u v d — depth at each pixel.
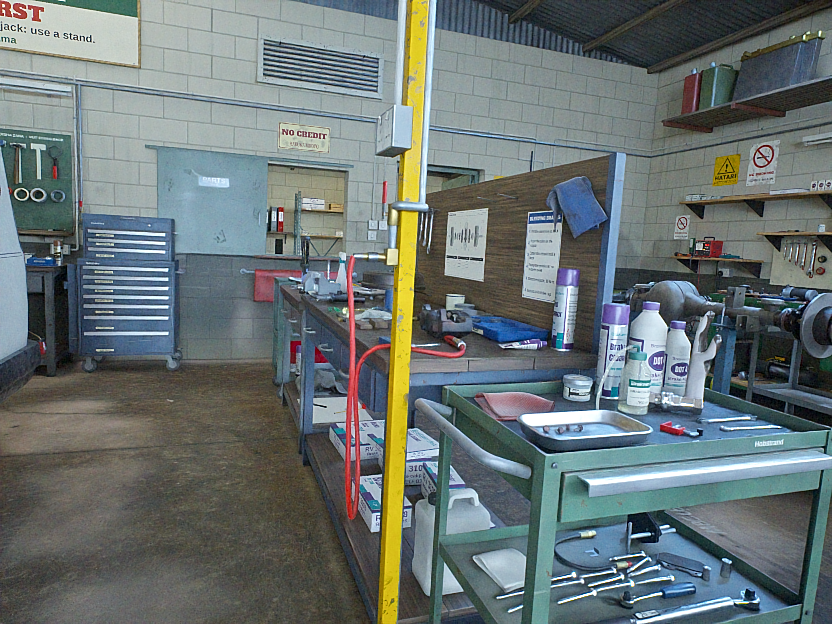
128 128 4.805
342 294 2.550
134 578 1.874
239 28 4.984
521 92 5.956
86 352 4.479
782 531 2.442
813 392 3.090
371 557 1.792
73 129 4.674
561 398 1.362
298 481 2.695
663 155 6.420
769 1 4.788
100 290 4.452
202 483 2.620
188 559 2.000
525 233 1.931
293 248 8.525
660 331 1.371
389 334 1.723
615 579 1.252
